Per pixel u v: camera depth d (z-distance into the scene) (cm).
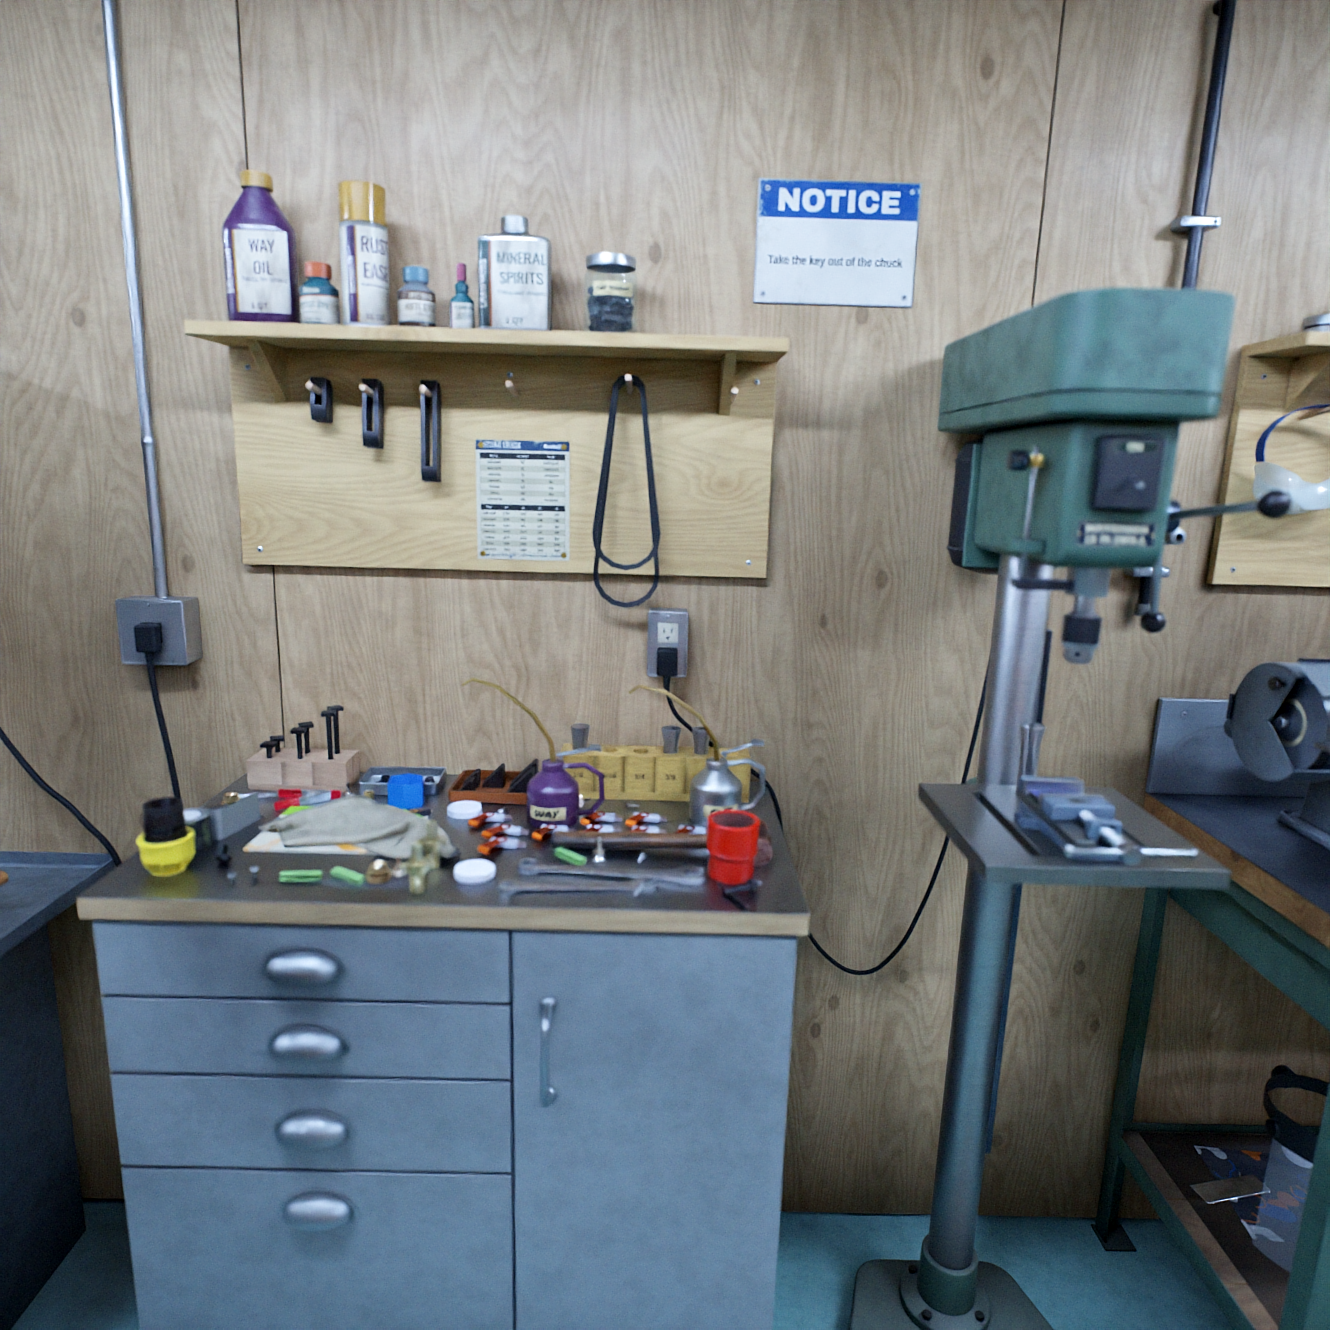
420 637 153.8
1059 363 99.2
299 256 141.0
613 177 138.9
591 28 134.6
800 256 141.1
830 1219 178.5
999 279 142.2
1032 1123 174.5
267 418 144.1
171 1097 117.6
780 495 149.1
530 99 136.5
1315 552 149.4
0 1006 147.1
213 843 127.6
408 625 153.4
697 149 138.1
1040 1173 176.9
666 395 143.7
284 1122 117.7
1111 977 168.0
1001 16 134.5
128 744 157.6
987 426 123.9
